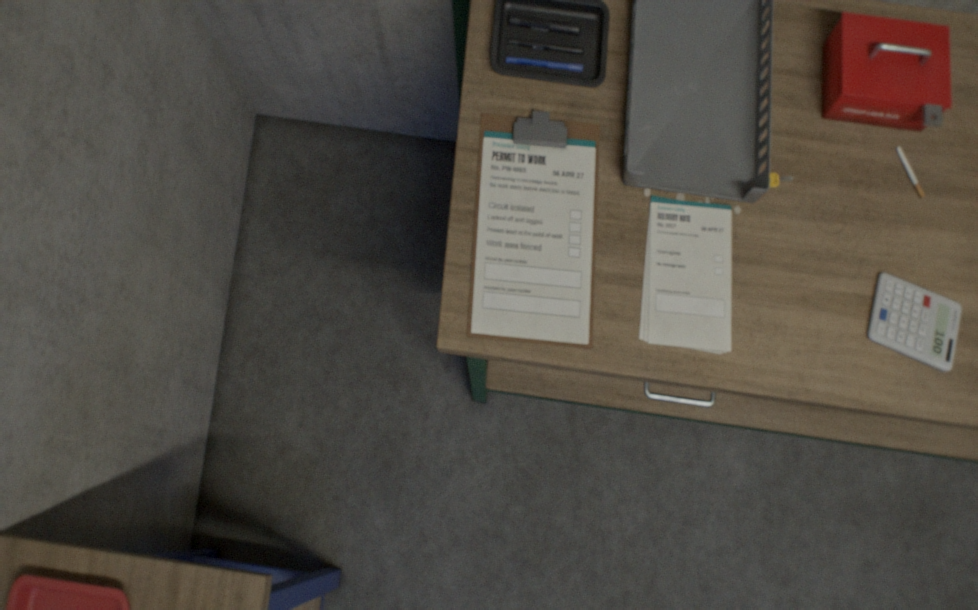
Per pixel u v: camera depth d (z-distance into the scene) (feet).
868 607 6.852
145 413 5.834
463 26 5.573
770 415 6.446
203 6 6.068
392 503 7.006
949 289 4.343
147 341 5.768
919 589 6.881
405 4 5.676
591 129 4.503
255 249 7.440
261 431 7.122
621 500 7.016
